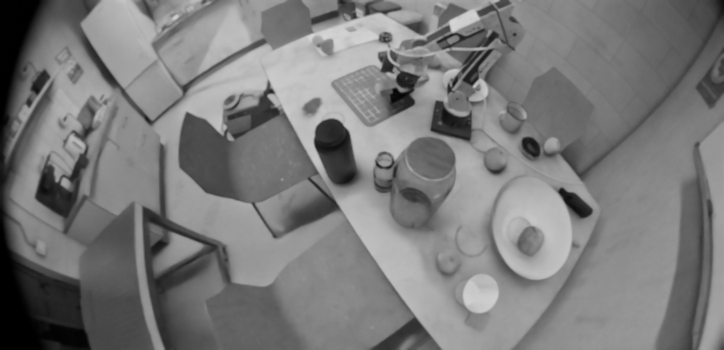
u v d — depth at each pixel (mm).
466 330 446
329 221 1325
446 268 485
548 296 467
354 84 824
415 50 489
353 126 728
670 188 249
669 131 341
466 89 580
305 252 796
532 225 556
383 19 1124
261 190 925
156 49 1295
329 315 707
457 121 681
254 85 1936
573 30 806
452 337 440
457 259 490
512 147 703
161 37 1240
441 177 347
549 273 426
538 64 1179
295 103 783
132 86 1254
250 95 1332
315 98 792
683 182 194
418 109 768
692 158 171
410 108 770
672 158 281
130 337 263
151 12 1132
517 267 475
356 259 800
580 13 695
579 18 721
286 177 951
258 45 2306
